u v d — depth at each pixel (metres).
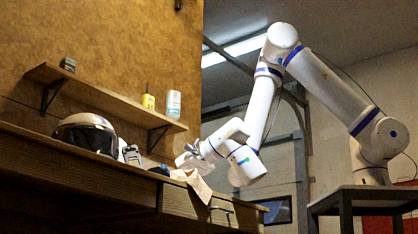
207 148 1.774
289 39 1.904
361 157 1.911
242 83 4.886
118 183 1.335
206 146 1.779
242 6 3.617
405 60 4.102
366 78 4.301
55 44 1.945
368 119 1.790
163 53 2.548
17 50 1.777
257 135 1.916
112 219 1.602
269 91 2.000
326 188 4.199
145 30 2.466
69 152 1.207
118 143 1.960
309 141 4.469
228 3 3.583
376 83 4.219
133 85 2.293
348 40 4.048
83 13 2.121
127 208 1.520
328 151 4.310
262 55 2.039
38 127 1.782
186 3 2.850
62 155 1.197
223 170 4.944
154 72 2.448
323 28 3.881
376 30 3.879
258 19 3.782
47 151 1.161
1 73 1.694
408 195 1.743
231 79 4.803
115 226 1.814
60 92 1.901
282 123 4.736
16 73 1.751
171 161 2.392
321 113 4.489
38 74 1.749
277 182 4.486
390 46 4.117
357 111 1.816
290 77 4.741
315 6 3.591
